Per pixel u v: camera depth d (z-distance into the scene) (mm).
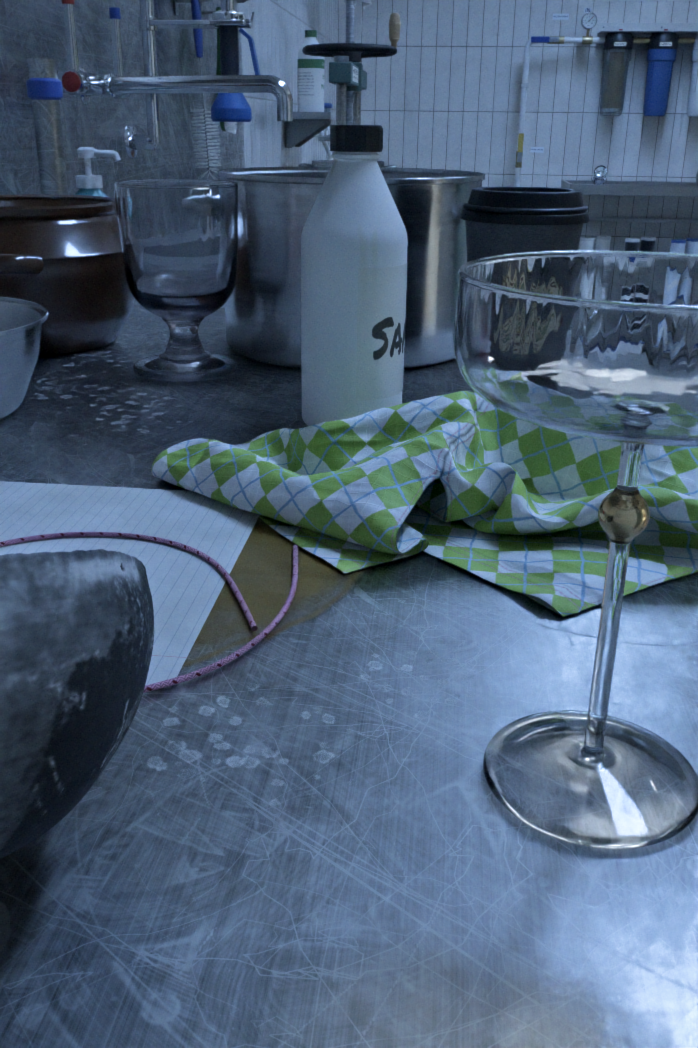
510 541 495
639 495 278
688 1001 238
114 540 495
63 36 1359
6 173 1209
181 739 337
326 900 268
